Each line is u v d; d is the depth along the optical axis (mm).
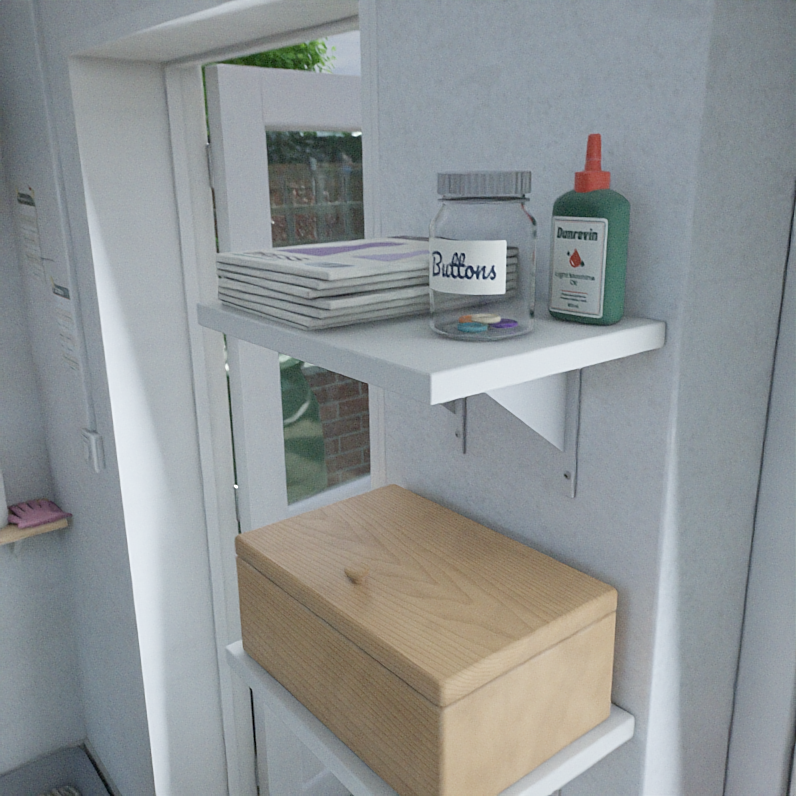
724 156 583
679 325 600
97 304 1674
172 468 1850
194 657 1999
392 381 499
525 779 634
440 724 558
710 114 562
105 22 1356
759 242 639
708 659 741
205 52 1489
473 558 719
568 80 637
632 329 580
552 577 685
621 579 689
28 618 2355
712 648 742
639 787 719
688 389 622
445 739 562
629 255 622
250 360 1852
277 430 1947
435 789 576
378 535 765
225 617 2016
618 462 668
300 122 1822
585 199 573
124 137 1628
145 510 1832
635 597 681
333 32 1194
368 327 599
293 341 587
